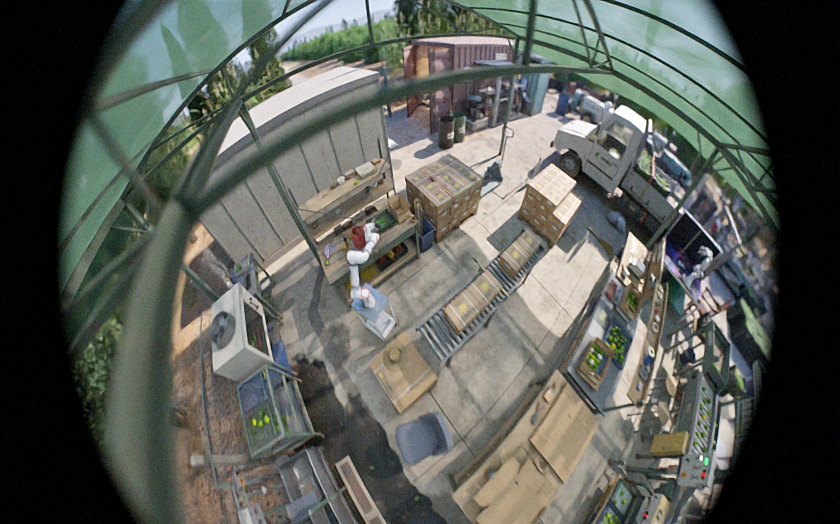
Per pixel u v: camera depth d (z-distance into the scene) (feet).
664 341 7.707
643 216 11.368
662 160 15.893
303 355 9.767
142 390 0.392
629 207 12.212
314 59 96.434
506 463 4.775
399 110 26.159
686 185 13.870
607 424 6.468
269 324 9.858
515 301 10.807
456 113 19.398
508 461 4.799
